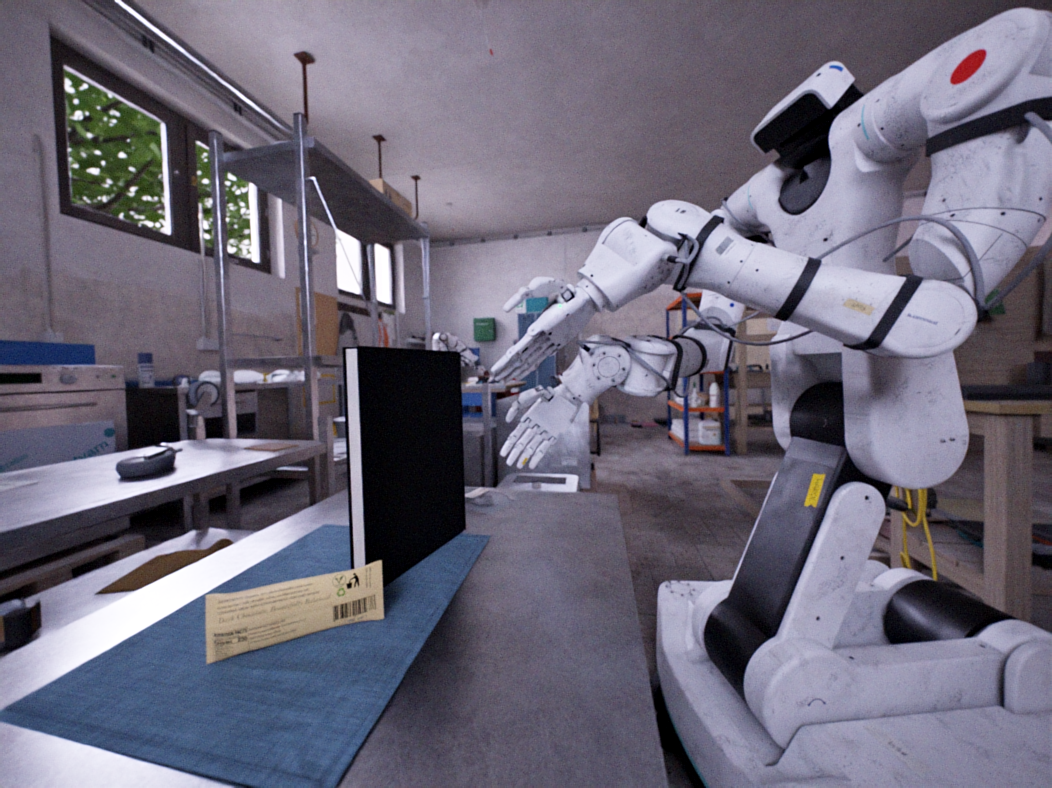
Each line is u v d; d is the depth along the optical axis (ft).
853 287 1.477
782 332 2.341
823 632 1.915
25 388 4.900
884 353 1.526
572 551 1.861
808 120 1.957
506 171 14.710
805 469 2.114
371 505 1.513
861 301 1.465
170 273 8.907
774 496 2.237
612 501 2.547
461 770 0.852
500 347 21.827
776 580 2.022
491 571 1.691
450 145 12.922
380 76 9.842
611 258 1.735
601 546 1.908
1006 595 3.469
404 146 12.905
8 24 6.500
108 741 0.932
